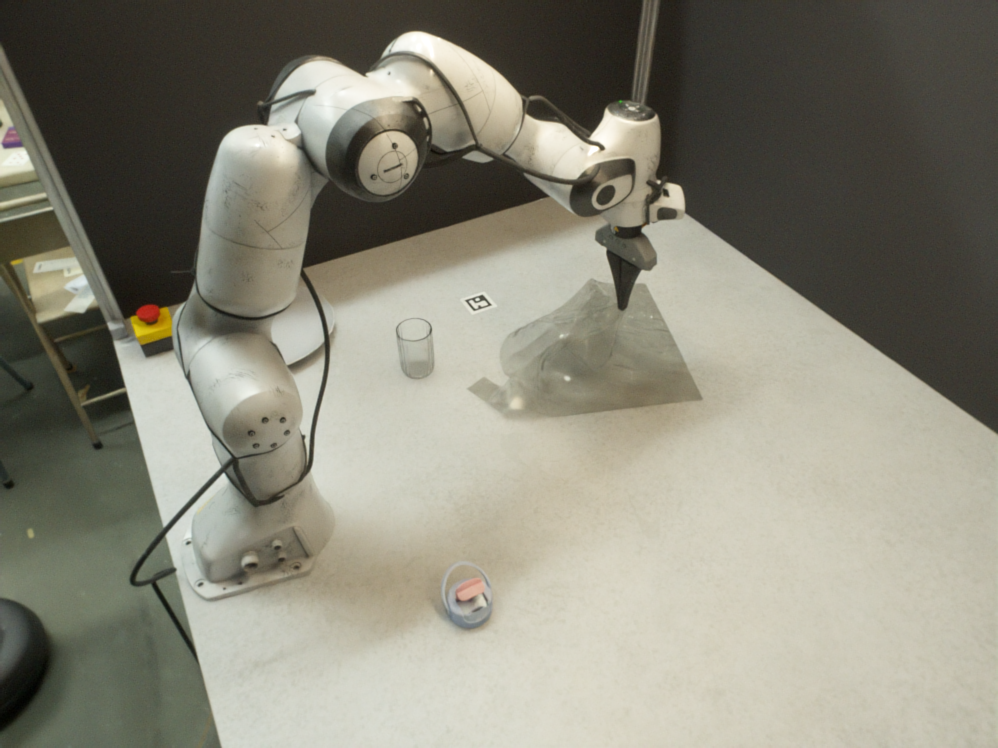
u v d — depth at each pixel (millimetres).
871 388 1375
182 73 1296
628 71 1770
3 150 2254
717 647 1005
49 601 1969
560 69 1672
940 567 1097
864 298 1442
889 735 922
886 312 1408
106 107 1270
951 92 1167
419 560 1102
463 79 814
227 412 817
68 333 2775
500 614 1039
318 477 1217
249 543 1035
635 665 986
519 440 1278
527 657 993
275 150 750
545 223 1792
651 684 967
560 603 1052
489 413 1325
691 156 1740
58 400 2517
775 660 992
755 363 1424
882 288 1398
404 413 1324
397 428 1297
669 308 1549
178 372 1401
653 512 1167
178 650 1870
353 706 946
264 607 1046
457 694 957
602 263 1669
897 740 918
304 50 1374
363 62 1441
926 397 1358
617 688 963
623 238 1193
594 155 1031
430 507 1173
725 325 1508
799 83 1409
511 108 872
